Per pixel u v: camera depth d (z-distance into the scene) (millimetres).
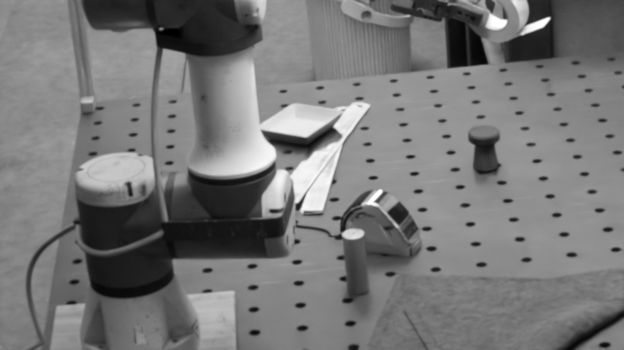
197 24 1778
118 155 1909
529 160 2342
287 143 2443
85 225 1868
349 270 2040
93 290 1900
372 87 2601
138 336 1880
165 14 1778
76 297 2080
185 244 1852
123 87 4574
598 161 2324
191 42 1786
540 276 2057
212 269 2127
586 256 2092
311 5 4388
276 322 2002
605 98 2507
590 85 2552
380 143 2423
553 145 2379
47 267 3700
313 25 4407
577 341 1910
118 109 2588
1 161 4202
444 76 2620
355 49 4363
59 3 5189
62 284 2112
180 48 1798
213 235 1839
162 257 1872
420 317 1977
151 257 1873
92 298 1901
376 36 4360
